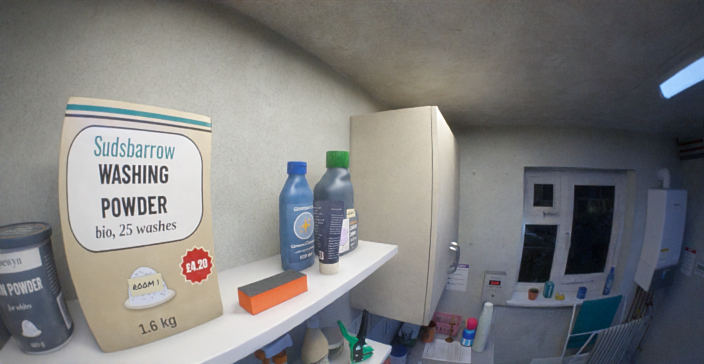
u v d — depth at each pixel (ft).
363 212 2.561
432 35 1.659
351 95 2.671
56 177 0.352
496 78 2.293
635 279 2.141
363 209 2.561
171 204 0.636
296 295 1.055
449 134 3.015
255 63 1.466
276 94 1.674
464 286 4.712
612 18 0.556
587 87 1.820
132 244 0.488
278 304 0.954
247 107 1.450
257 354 1.031
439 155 2.210
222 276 1.182
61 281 0.290
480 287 4.525
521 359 3.773
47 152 0.276
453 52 1.891
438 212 2.197
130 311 0.426
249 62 1.419
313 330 1.485
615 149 2.847
